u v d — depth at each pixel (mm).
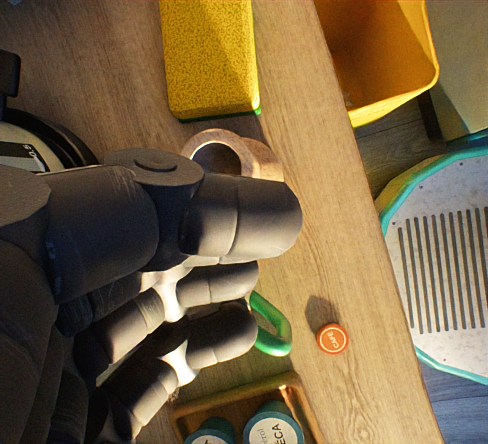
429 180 843
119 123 270
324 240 258
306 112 252
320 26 247
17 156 206
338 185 254
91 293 68
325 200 256
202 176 59
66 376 78
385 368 261
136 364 106
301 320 265
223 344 114
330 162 253
